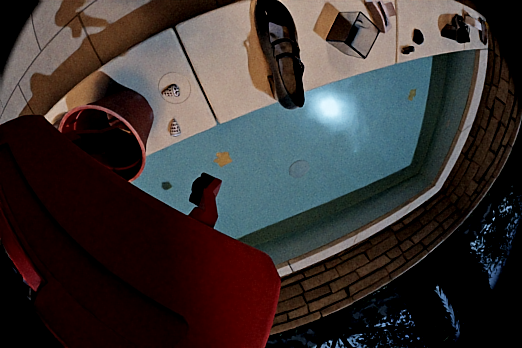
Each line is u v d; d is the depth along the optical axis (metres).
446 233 1.435
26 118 0.067
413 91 0.646
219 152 0.601
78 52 0.563
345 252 1.800
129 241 0.055
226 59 0.359
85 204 0.057
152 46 0.303
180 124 0.420
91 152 0.109
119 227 0.057
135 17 0.577
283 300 1.615
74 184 0.060
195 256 0.062
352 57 0.418
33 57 0.439
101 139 0.111
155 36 0.294
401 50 0.429
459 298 1.941
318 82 0.442
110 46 0.611
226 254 0.067
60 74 0.576
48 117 0.294
